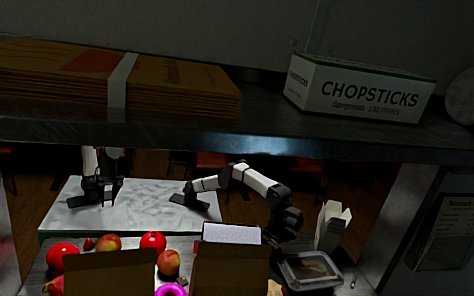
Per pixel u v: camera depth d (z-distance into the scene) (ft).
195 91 1.214
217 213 4.750
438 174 2.985
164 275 3.326
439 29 2.262
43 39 1.672
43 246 3.393
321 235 3.899
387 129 1.591
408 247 3.457
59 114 1.017
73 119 1.002
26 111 0.992
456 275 4.004
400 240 3.357
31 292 2.881
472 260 3.923
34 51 1.314
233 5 1.854
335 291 3.550
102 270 2.250
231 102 1.272
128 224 4.172
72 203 4.312
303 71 1.599
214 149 1.170
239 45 1.973
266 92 1.878
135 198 4.727
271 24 1.959
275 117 1.427
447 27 2.270
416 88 1.649
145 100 1.186
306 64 1.571
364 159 1.374
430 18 2.203
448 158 1.501
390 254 3.482
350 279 3.767
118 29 1.769
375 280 3.683
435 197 3.158
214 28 1.889
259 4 1.886
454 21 2.260
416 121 1.753
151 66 1.459
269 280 3.274
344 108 1.617
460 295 4.289
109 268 2.269
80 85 1.109
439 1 2.158
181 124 1.131
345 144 1.309
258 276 2.591
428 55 2.344
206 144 1.152
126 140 1.070
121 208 4.451
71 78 1.089
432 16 2.199
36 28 1.673
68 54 1.378
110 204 4.490
